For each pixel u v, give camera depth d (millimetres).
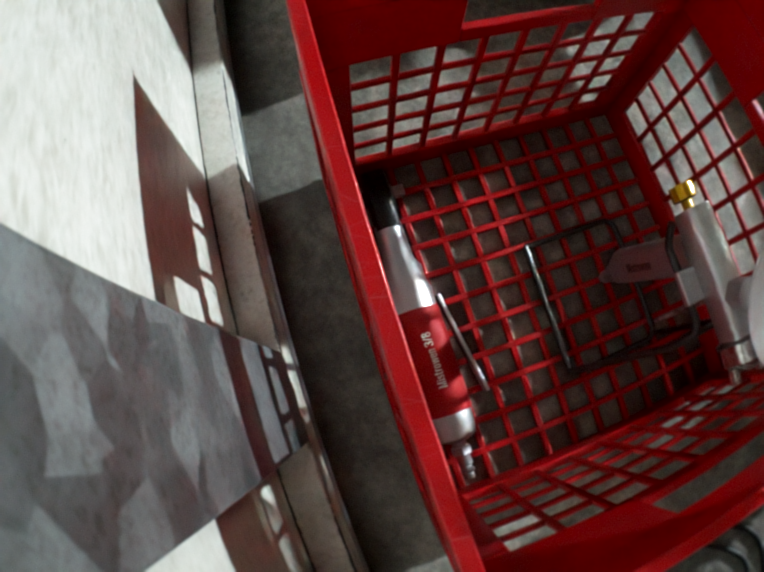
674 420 437
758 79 324
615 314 471
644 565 155
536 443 426
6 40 120
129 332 114
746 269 503
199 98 428
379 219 451
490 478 405
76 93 175
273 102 535
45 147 141
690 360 462
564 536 223
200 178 384
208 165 406
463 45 580
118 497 76
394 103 400
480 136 508
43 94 145
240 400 198
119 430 89
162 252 246
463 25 335
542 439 421
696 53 614
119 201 202
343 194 205
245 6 583
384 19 299
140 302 128
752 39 317
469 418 394
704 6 357
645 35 413
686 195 300
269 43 564
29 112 133
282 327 395
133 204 220
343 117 391
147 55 296
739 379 261
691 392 420
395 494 401
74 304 89
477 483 402
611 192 525
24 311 69
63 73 164
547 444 419
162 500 94
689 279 292
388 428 424
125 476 83
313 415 400
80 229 157
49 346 74
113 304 109
